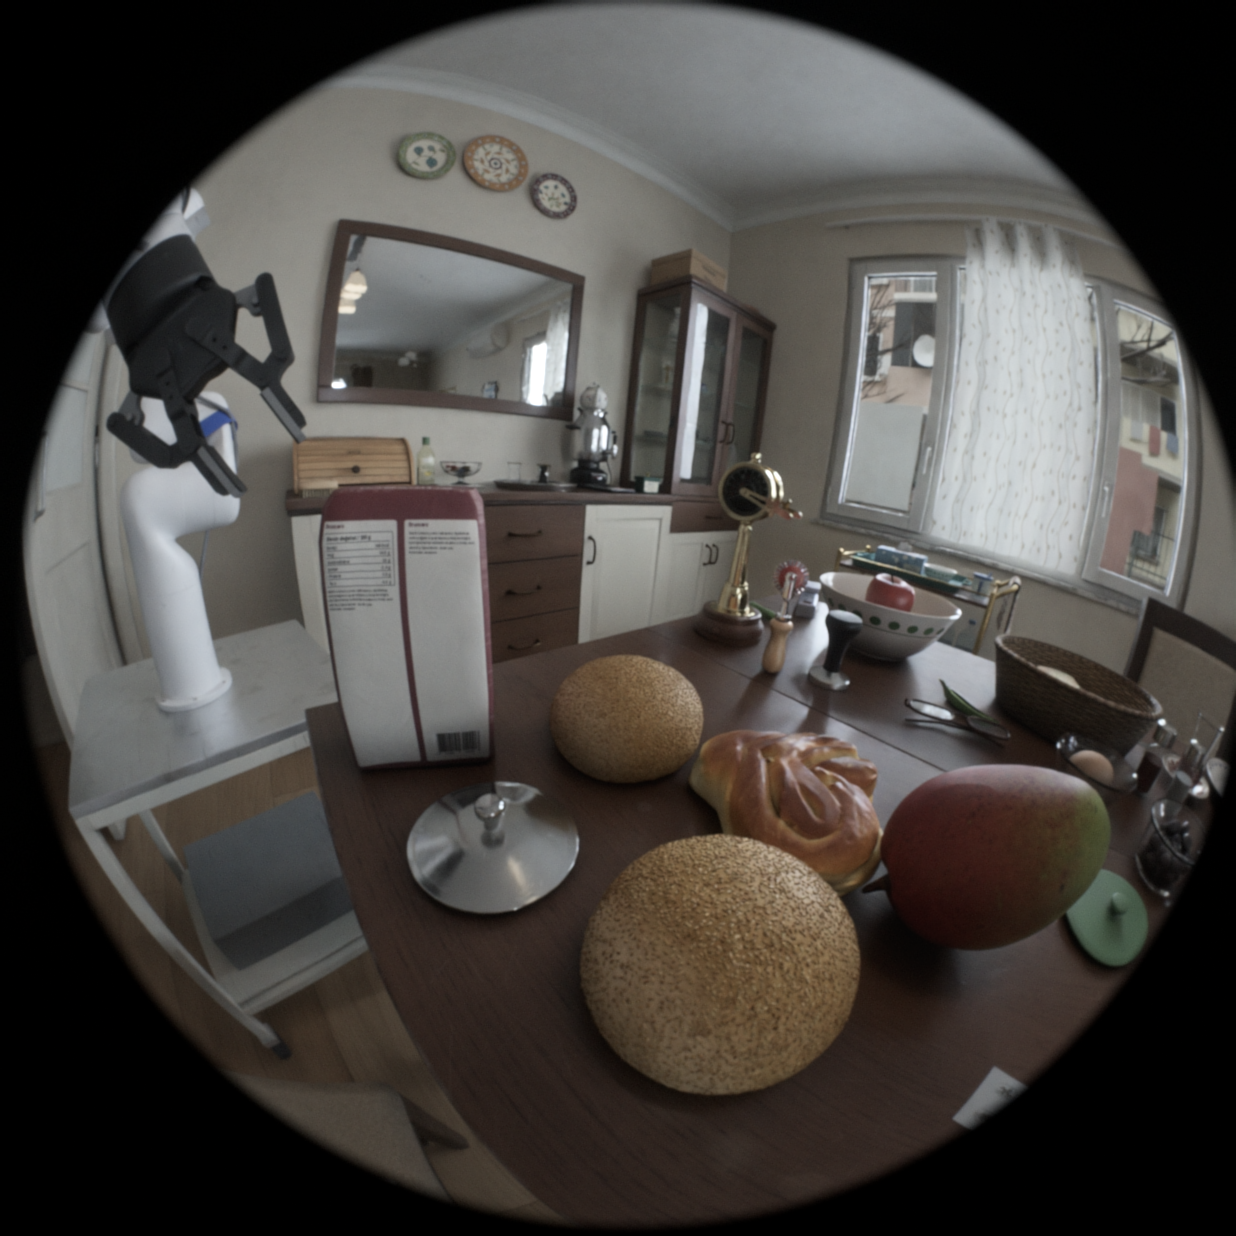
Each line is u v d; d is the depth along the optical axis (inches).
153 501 12.91
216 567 47.42
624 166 65.51
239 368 6.65
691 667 19.97
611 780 11.86
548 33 26.18
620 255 74.04
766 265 86.19
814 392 86.17
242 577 50.59
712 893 6.00
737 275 92.53
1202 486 30.21
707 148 59.52
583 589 72.64
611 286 75.60
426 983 5.97
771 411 94.96
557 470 82.42
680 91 42.49
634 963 5.28
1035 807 5.62
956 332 61.94
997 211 44.64
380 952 6.30
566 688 13.06
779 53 27.61
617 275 75.46
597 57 33.75
